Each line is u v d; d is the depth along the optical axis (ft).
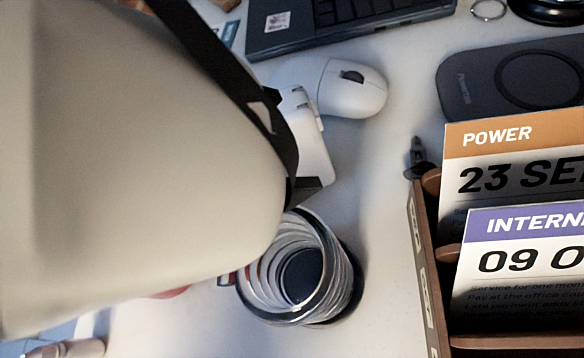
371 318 0.621
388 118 0.811
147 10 1.791
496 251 0.407
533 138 0.416
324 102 0.787
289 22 1.029
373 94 0.767
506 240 0.390
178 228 0.165
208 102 0.187
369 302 0.636
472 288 0.470
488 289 0.465
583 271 0.405
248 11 1.137
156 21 0.207
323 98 0.782
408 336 0.585
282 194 0.232
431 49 0.864
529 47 0.730
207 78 0.196
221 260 0.201
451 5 0.846
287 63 0.870
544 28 0.777
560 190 0.463
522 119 0.401
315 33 0.966
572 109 0.380
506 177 0.466
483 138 0.430
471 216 0.374
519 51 0.733
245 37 1.158
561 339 0.353
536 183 0.463
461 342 0.402
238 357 0.668
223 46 0.217
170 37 0.198
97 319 0.826
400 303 0.616
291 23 1.023
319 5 1.026
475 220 0.377
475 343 0.388
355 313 0.635
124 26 0.172
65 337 3.688
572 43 0.698
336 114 0.812
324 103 0.789
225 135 0.189
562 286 0.434
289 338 0.654
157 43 0.182
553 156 0.428
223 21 1.257
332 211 0.750
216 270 0.208
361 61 0.925
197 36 0.195
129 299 0.173
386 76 0.872
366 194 0.741
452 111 0.724
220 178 0.183
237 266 0.225
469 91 0.732
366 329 0.615
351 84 0.768
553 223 0.359
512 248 0.398
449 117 0.728
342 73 0.801
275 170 0.222
